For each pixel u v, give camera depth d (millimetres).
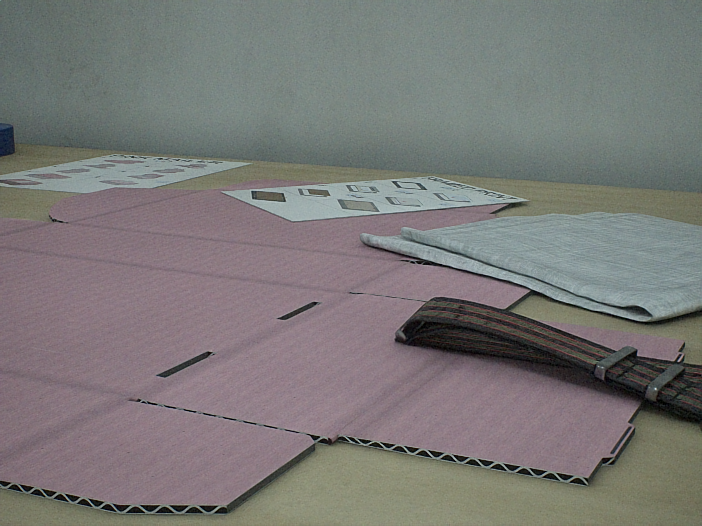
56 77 1104
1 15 1121
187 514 282
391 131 943
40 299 485
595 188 826
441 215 693
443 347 414
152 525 276
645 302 459
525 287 509
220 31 1003
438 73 912
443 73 910
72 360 399
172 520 278
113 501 282
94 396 361
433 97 919
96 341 422
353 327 442
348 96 956
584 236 611
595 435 328
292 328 441
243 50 996
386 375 383
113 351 409
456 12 895
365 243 597
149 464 306
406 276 530
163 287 507
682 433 338
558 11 856
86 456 311
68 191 802
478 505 288
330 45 954
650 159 845
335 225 659
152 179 862
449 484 300
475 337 422
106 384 373
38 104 1122
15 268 544
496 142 901
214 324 446
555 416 343
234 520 279
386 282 518
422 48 915
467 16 891
